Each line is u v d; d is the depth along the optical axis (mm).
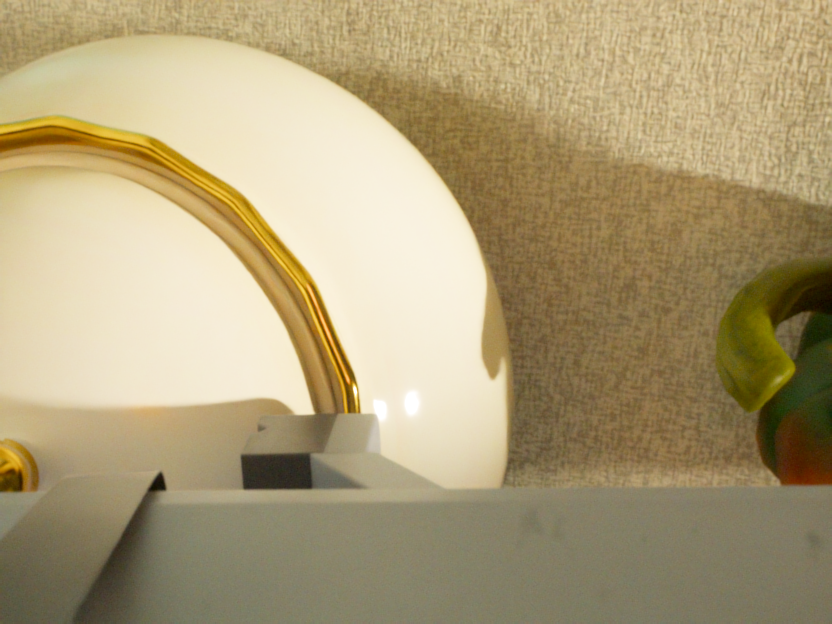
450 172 232
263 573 79
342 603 74
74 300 142
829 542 78
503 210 231
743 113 213
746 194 216
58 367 142
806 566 75
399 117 233
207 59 165
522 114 225
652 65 215
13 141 156
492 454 173
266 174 155
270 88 162
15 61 256
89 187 149
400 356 157
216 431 144
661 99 216
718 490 89
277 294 150
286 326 150
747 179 215
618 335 231
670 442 233
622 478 238
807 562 76
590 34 217
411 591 75
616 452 237
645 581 75
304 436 133
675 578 75
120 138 148
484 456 171
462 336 164
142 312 142
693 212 220
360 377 154
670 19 212
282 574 79
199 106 158
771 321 156
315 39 234
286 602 75
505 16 221
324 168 157
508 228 232
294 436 133
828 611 70
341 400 153
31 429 143
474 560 79
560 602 73
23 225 146
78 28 249
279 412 147
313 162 157
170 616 74
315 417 139
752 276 220
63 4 249
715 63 212
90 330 142
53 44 252
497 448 174
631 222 224
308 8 233
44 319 142
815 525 81
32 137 154
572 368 235
